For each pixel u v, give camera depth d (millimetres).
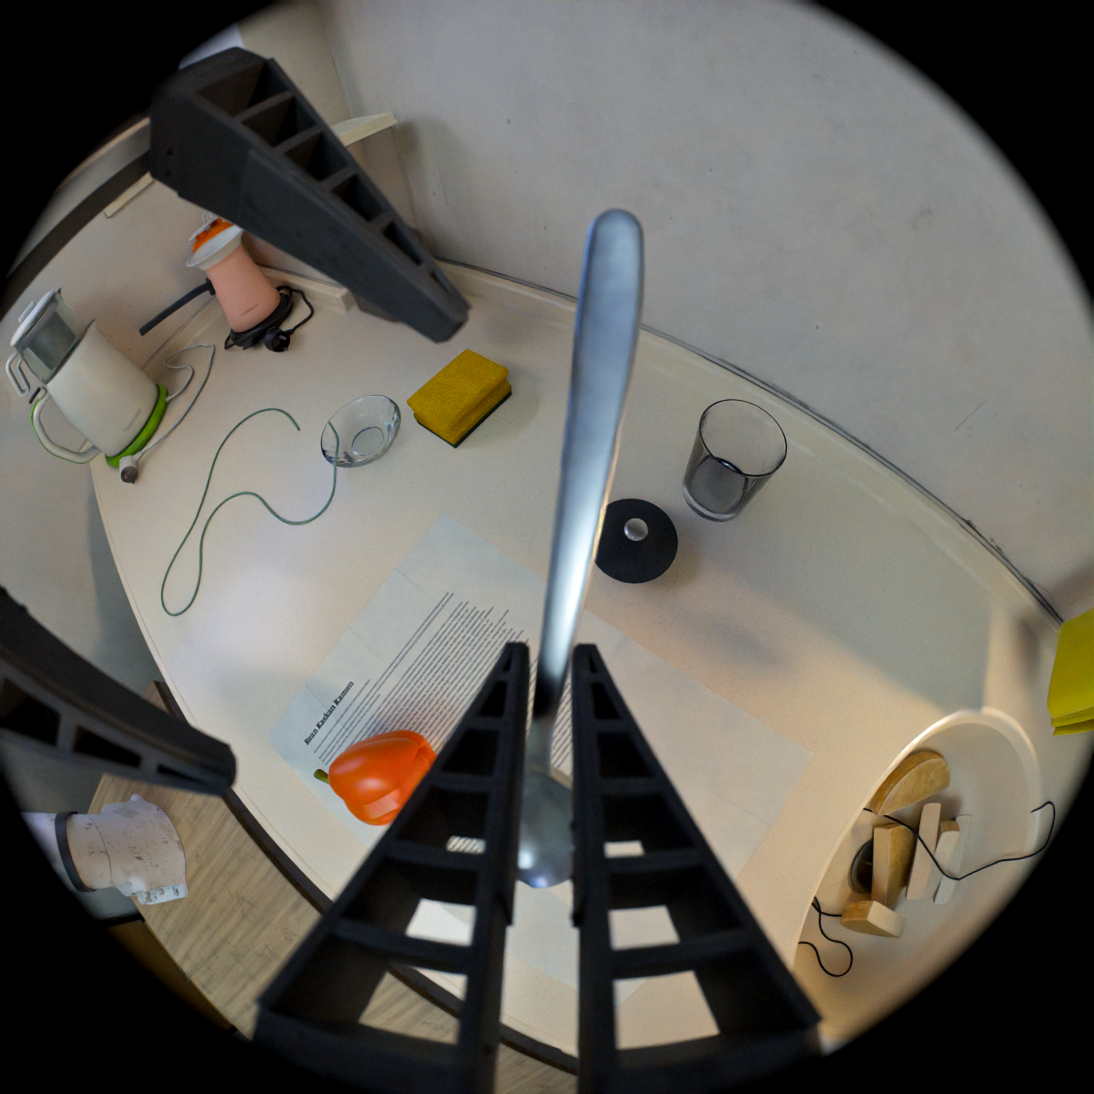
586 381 78
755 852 266
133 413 480
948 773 336
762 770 297
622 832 59
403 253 64
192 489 465
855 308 276
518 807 59
